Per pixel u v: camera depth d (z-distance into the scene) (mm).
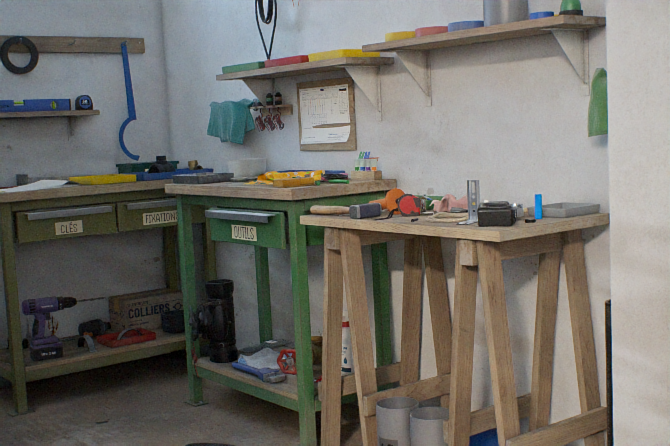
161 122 4472
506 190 2863
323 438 2993
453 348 2482
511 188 2847
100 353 3853
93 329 4124
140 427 3427
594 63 2566
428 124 3101
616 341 2061
